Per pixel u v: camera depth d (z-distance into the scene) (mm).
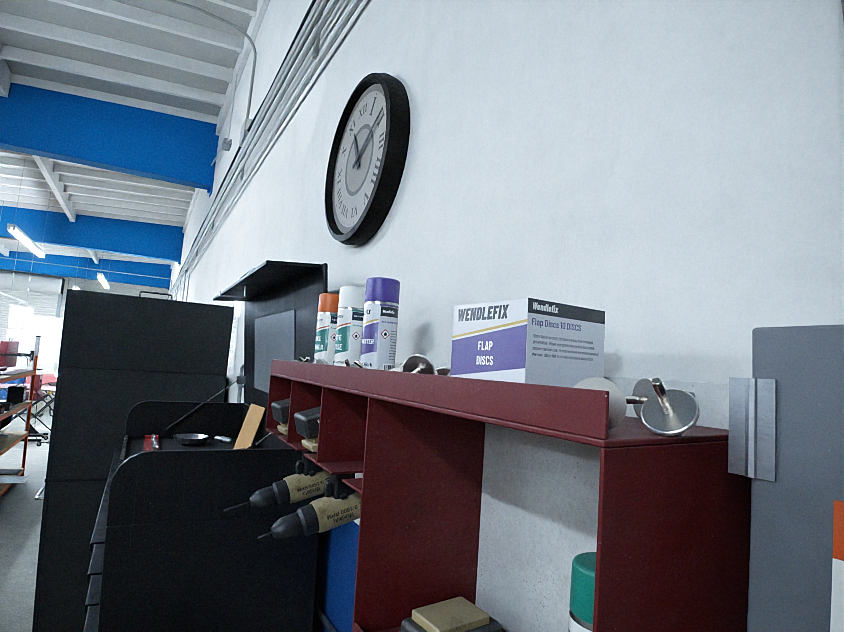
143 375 2925
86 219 10316
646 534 350
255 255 2874
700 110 547
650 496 354
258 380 2101
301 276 1570
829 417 299
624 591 335
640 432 390
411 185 1174
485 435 770
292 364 1035
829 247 424
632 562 340
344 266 1519
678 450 374
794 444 315
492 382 446
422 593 699
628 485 342
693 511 380
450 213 1004
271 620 1245
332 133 1791
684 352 536
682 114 567
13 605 3134
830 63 434
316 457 878
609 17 680
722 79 527
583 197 692
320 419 845
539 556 641
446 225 1013
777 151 470
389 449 688
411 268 1128
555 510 627
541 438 664
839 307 412
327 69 1957
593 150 684
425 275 1067
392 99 1214
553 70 774
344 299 1026
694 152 549
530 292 768
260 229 2827
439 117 1089
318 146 1938
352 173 1443
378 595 665
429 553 709
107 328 2814
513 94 860
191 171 5877
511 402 421
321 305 1160
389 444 688
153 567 1120
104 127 5429
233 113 4893
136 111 5605
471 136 966
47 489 2642
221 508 1205
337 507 926
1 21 4016
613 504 333
